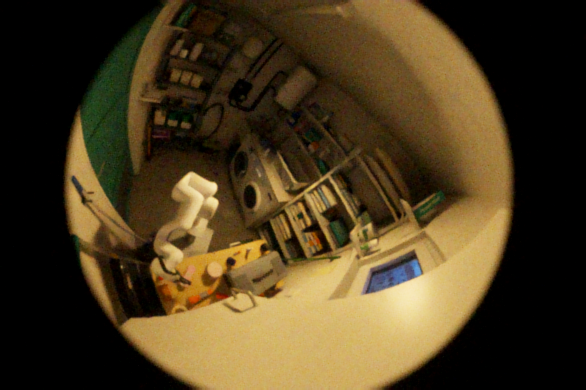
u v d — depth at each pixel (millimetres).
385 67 383
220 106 1787
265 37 1054
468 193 249
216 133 2214
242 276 605
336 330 73
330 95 1651
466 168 227
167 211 1209
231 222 1817
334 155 1646
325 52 756
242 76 1506
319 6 188
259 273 683
